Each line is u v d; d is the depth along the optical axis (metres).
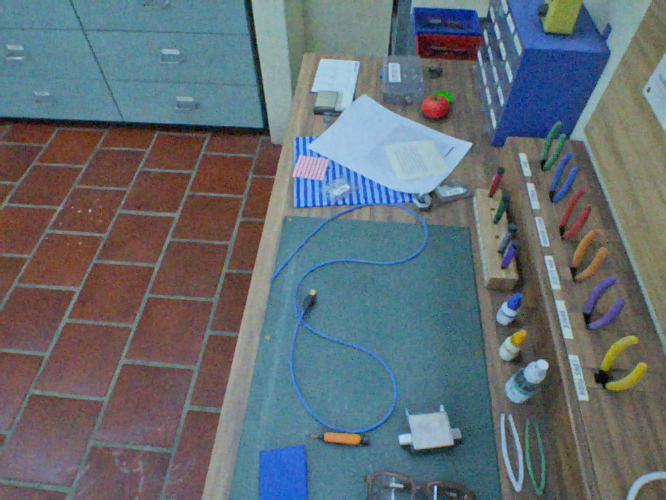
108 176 2.051
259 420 0.606
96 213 1.913
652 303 0.606
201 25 1.757
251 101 2.024
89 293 1.671
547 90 0.836
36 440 1.352
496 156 0.933
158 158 2.123
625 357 0.587
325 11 2.078
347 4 2.044
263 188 1.999
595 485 0.495
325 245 0.786
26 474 1.294
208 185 2.012
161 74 1.948
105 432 1.368
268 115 2.052
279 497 0.542
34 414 1.400
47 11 1.756
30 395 1.437
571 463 0.531
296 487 0.549
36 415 1.398
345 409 0.614
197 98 2.034
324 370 0.648
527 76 0.817
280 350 0.667
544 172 0.800
